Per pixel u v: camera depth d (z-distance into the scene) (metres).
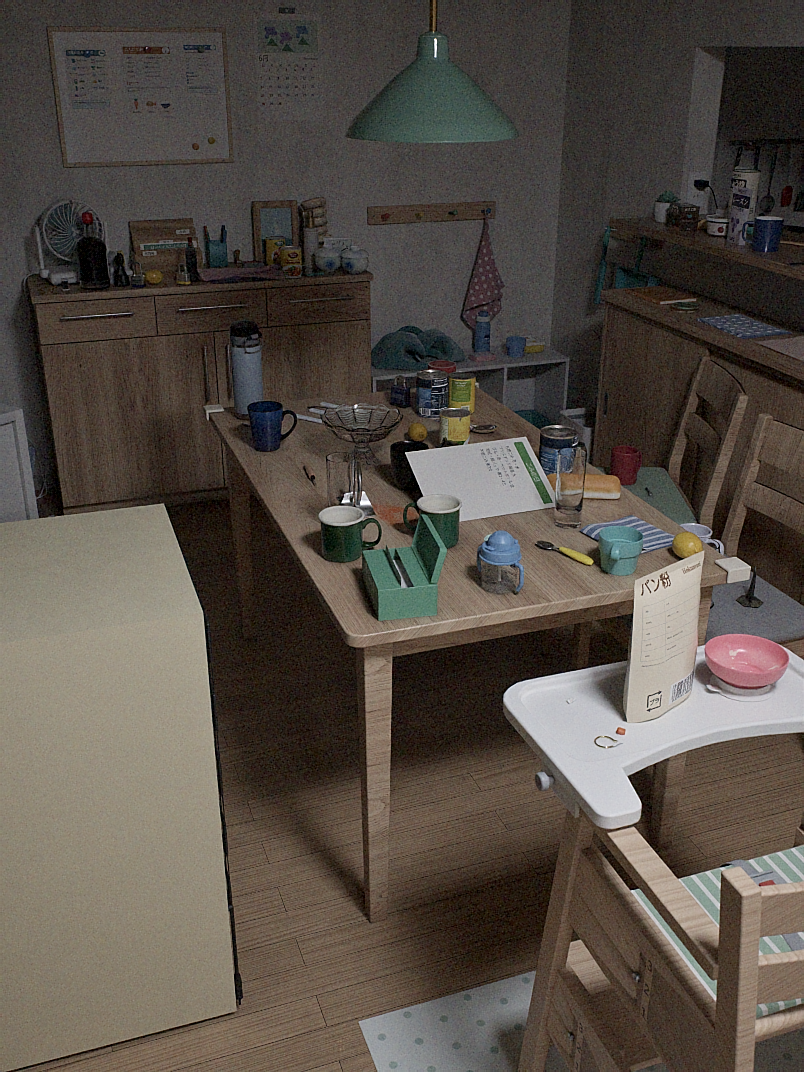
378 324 4.521
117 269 3.749
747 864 1.518
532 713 1.602
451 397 2.933
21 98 3.749
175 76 3.877
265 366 4.001
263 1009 1.983
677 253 3.815
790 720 1.552
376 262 4.412
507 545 1.946
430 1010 1.979
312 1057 1.889
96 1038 1.884
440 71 2.111
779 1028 1.189
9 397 4.134
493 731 2.790
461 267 4.545
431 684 2.995
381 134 2.085
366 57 4.081
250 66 3.957
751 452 2.688
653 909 1.442
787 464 2.610
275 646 3.184
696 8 3.525
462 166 4.374
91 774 1.669
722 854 2.366
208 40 3.867
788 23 3.135
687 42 3.595
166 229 4.026
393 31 4.077
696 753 2.704
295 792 2.560
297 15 3.940
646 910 1.440
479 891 2.261
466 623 1.902
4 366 4.083
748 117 4.718
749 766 2.655
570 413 4.295
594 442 4.008
